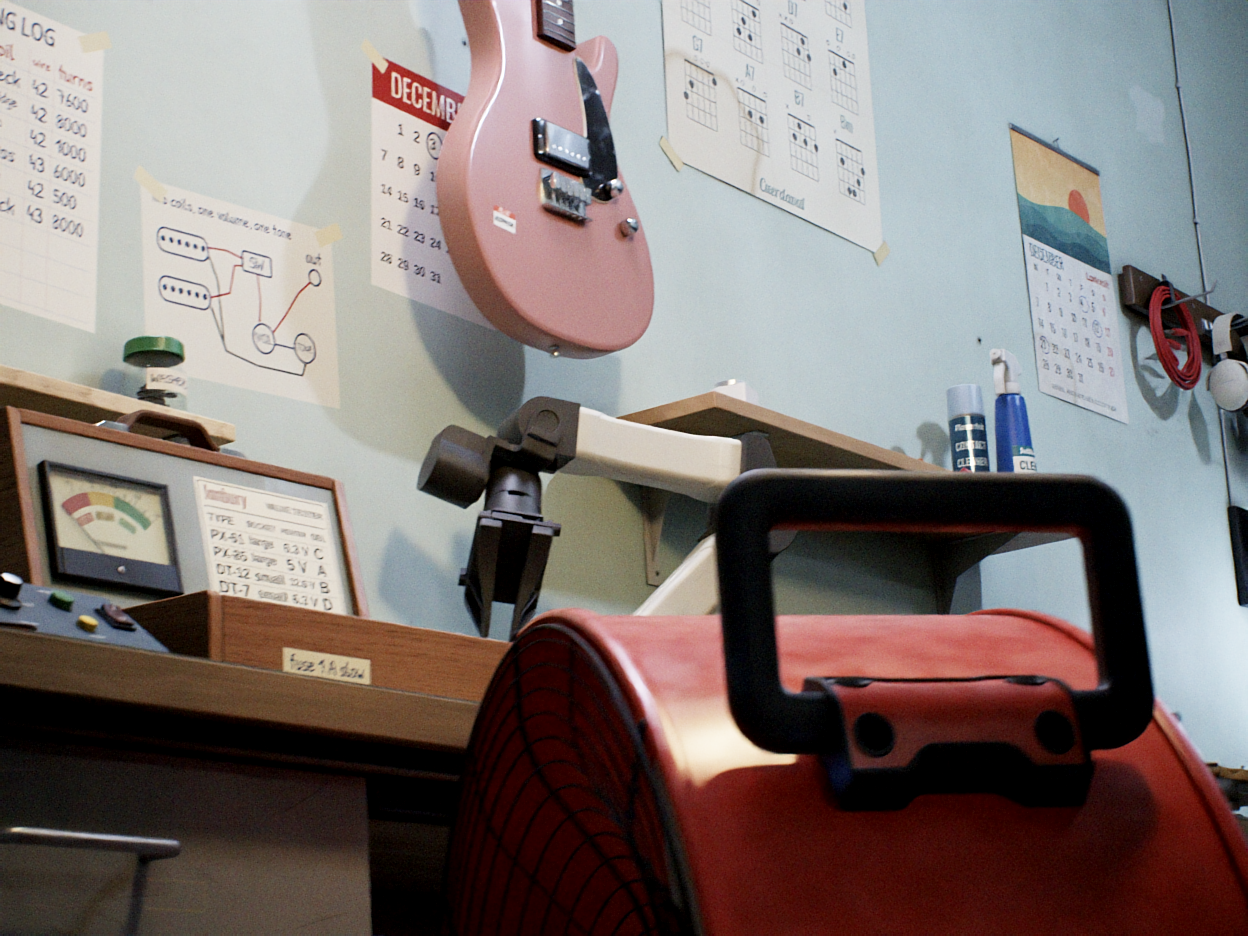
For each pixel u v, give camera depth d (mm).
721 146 3214
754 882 919
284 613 1781
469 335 2723
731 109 3253
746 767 969
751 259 3216
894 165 3577
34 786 1407
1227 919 948
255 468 2122
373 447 2559
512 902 1410
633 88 3084
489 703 1276
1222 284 4464
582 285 2674
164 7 2452
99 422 2026
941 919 922
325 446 2502
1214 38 4698
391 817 1667
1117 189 4185
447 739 1634
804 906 915
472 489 2428
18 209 2244
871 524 1003
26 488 1910
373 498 2542
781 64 3382
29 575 1875
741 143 3254
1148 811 984
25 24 2298
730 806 948
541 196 2650
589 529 2820
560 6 2741
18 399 2110
